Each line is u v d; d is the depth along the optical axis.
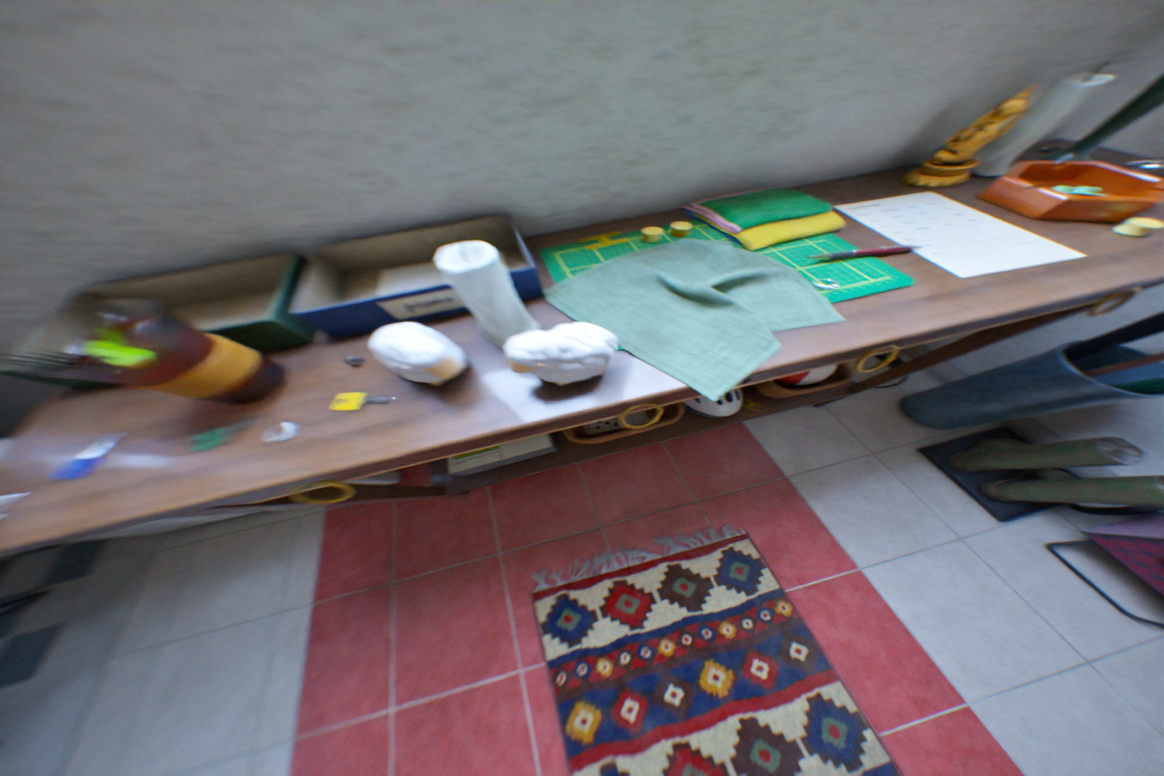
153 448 0.250
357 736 0.690
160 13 0.194
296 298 0.312
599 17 0.242
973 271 0.309
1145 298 0.702
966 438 0.979
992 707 0.651
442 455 0.364
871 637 0.729
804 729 0.646
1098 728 0.624
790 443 1.028
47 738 0.722
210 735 0.707
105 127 0.233
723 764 0.626
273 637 0.809
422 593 0.845
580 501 0.963
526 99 0.279
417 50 0.235
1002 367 0.821
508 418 0.244
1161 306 0.688
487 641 0.774
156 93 0.224
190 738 0.706
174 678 0.773
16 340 0.381
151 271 0.342
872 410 1.079
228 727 0.713
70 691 0.770
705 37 0.269
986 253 0.325
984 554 0.810
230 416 0.265
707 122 0.337
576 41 0.252
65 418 0.276
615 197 0.397
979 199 0.391
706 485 0.965
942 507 0.883
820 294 0.299
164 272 0.347
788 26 0.276
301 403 0.268
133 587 0.902
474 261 0.211
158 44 0.204
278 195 0.303
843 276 0.315
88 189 0.264
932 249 0.335
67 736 0.721
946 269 0.314
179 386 0.221
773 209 0.372
